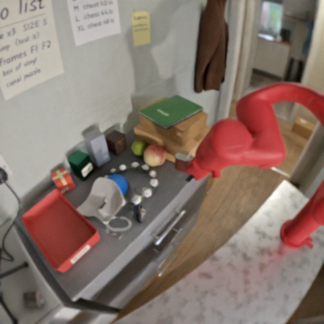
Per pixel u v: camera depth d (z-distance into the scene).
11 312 0.332
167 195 0.647
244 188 1.613
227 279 0.503
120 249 0.511
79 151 0.688
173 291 0.490
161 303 0.464
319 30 1.423
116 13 0.577
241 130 0.292
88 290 0.465
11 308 0.341
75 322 0.468
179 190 0.660
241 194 1.569
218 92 1.686
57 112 0.597
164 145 0.735
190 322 0.415
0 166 0.484
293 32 3.032
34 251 0.569
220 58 1.023
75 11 0.463
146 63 0.827
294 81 3.436
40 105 0.534
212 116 1.812
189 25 0.929
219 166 0.343
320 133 1.201
